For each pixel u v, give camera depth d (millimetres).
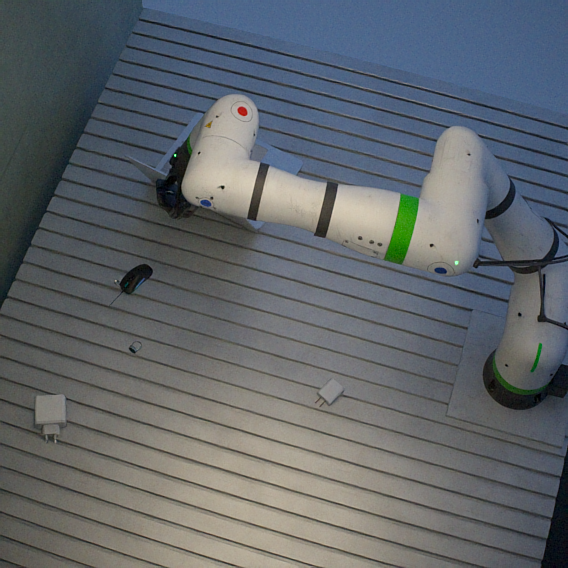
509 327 2247
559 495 3063
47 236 2592
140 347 2456
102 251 2574
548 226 2238
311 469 2335
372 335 2482
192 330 2484
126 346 2463
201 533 2279
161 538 2260
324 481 2322
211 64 2832
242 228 2616
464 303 2521
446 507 2297
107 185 2659
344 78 2815
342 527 2277
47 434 2340
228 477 2325
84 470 2327
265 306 2513
